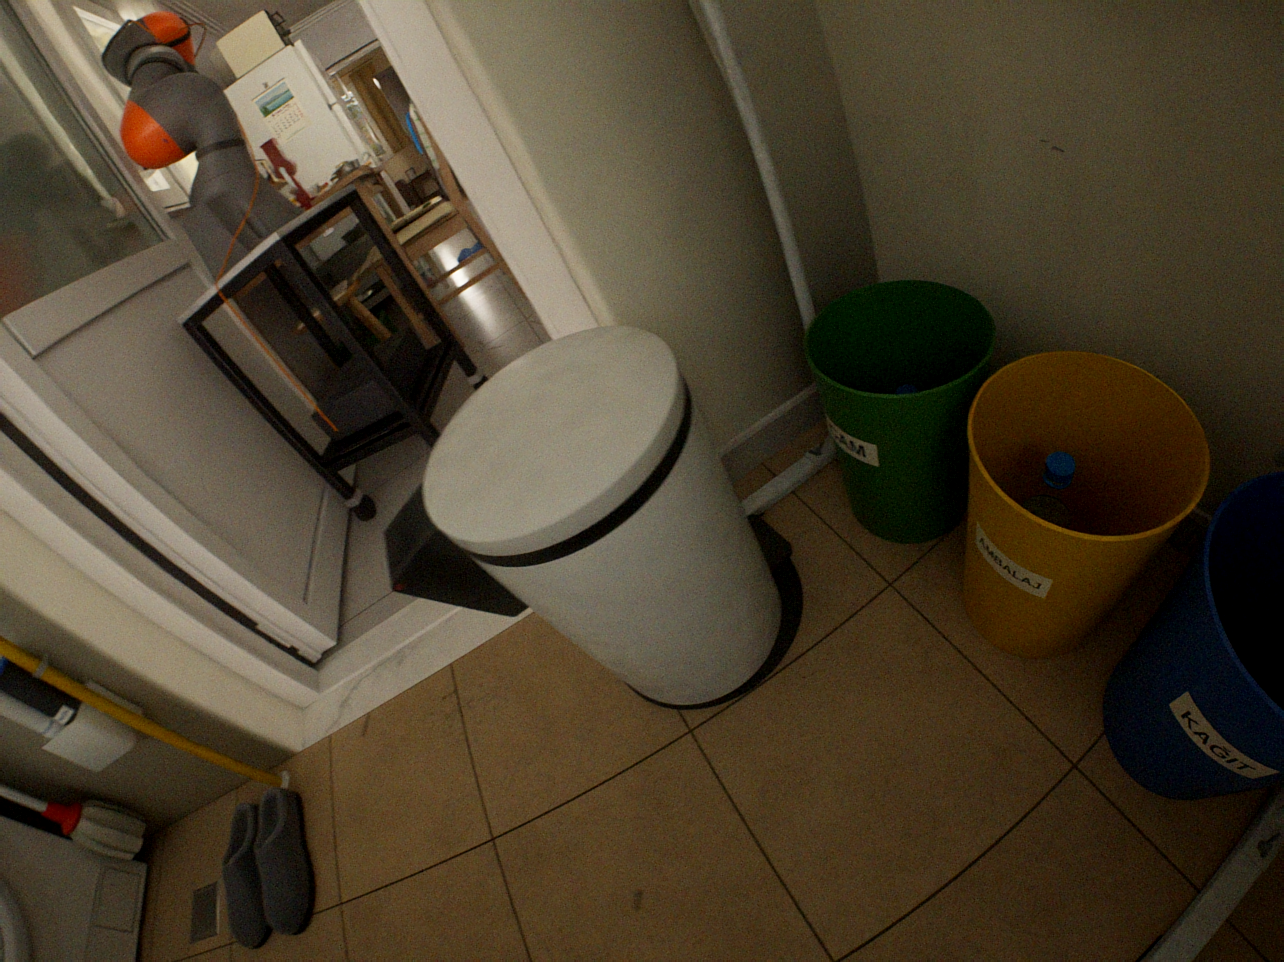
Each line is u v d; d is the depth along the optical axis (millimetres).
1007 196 486
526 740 660
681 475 401
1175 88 252
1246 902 201
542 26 435
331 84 2492
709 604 479
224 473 871
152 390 746
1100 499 474
